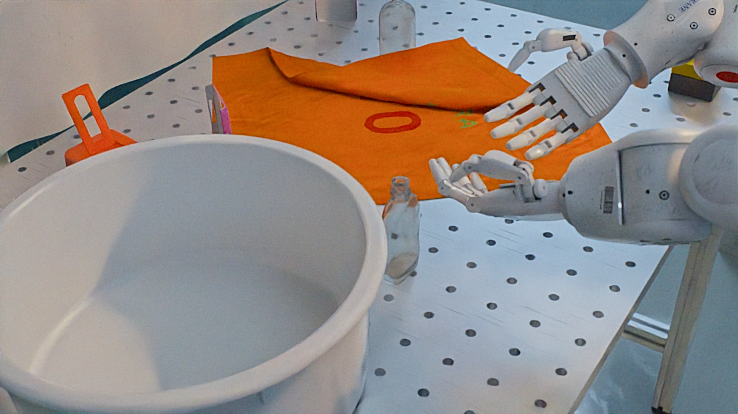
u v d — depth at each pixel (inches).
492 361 36.20
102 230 38.73
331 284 39.55
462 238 42.66
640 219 29.94
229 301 39.28
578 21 134.45
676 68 52.30
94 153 46.74
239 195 39.67
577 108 38.77
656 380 71.75
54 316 37.83
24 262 35.39
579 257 41.29
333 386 31.18
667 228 29.32
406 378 35.60
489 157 32.80
